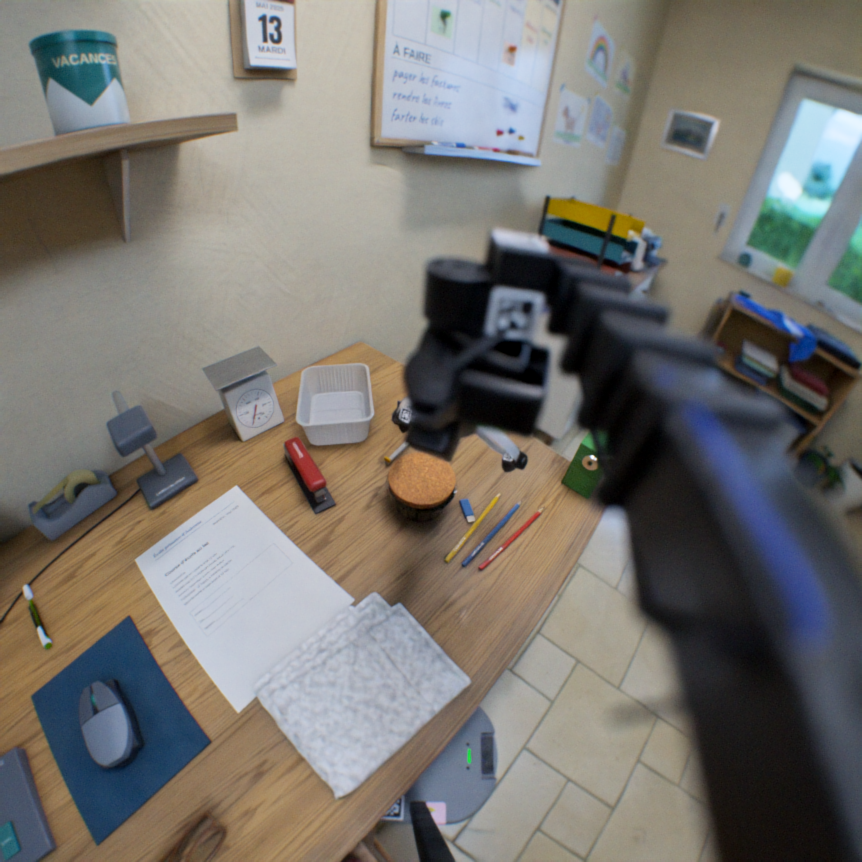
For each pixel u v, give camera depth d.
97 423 0.523
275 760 0.314
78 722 0.283
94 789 0.238
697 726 0.066
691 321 2.109
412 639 0.428
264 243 0.616
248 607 0.440
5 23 0.159
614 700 0.969
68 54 0.171
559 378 1.534
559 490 0.637
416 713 0.356
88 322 0.437
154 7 0.251
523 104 0.877
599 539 1.425
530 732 0.904
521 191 1.158
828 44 0.790
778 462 0.086
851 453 1.655
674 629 0.077
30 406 0.410
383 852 0.540
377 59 0.513
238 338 0.687
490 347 0.219
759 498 0.075
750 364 1.726
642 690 0.988
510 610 0.475
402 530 0.555
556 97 0.977
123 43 0.257
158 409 0.616
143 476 0.554
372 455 0.661
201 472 0.593
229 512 0.542
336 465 0.636
